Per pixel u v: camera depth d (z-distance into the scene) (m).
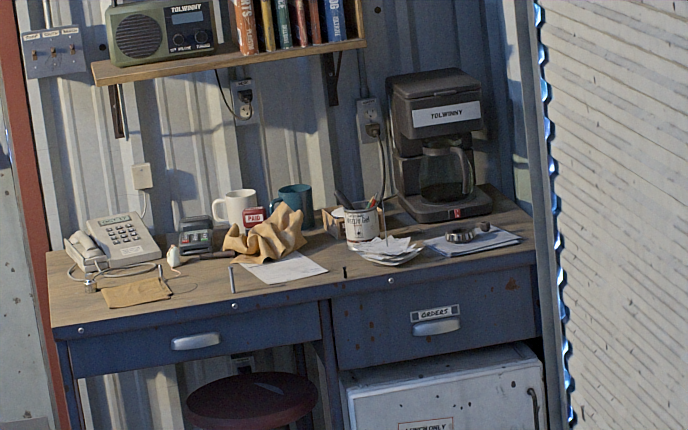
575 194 3.530
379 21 4.246
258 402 3.896
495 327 3.790
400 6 4.219
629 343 3.337
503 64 4.227
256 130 4.250
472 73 4.291
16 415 4.402
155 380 4.355
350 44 3.924
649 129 3.004
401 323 3.747
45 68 4.040
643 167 3.069
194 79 4.193
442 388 3.772
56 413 4.404
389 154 4.329
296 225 3.932
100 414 4.347
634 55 3.059
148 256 3.995
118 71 3.895
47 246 4.188
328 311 3.721
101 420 4.351
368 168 4.328
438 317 3.758
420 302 3.744
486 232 3.896
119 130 4.138
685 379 3.049
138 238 4.050
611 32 3.126
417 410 3.774
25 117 4.105
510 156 4.296
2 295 4.322
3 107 4.196
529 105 3.664
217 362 4.375
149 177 4.178
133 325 3.627
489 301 3.773
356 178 4.326
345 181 4.325
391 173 4.342
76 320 3.622
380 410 3.757
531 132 3.679
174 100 4.197
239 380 4.039
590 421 3.660
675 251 3.004
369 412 3.754
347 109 4.280
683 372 3.015
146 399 4.360
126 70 3.895
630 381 3.364
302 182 4.305
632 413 3.396
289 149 4.277
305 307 3.698
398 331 3.750
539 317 3.817
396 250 3.753
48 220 4.179
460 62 4.286
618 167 3.254
